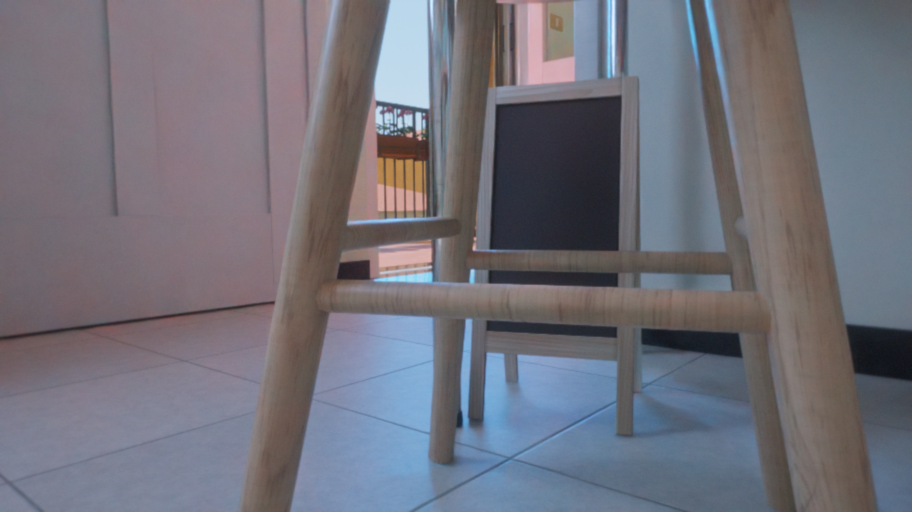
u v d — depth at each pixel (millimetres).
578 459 614
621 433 673
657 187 1091
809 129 260
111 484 574
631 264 505
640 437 670
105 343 1197
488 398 814
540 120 755
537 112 758
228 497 544
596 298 282
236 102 1591
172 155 1480
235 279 1590
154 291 1447
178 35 1481
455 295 305
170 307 1474
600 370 945
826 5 914
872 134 887
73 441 684
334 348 1123
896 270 878
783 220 252
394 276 2312
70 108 1324
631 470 586
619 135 721
